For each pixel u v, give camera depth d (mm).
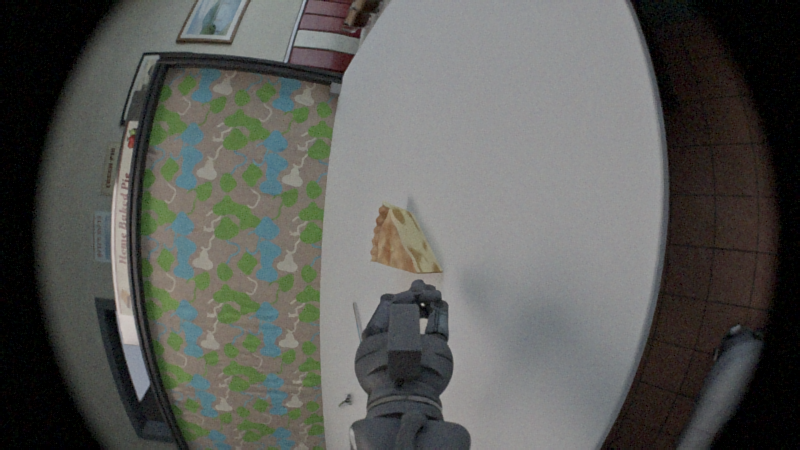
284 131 738
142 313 518
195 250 635
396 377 104
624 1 80
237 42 1053
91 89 596
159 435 854
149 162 531
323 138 803
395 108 363
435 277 254
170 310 595
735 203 327
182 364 610
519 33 159
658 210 87
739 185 310
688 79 401
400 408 93
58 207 565
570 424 112
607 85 106
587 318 118
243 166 689
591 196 121
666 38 418
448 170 243
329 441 798
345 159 612
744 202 298
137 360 1668
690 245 463
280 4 1127
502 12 171
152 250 560
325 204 814
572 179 132
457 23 230
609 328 106
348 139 603
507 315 171
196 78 566
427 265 241
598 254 117
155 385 527
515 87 168
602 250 115
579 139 127
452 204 236
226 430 677
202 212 639
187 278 625
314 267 830
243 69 629
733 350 227
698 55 338
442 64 255
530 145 159
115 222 528
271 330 769
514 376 158
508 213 177
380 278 377
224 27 982
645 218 94
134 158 477
